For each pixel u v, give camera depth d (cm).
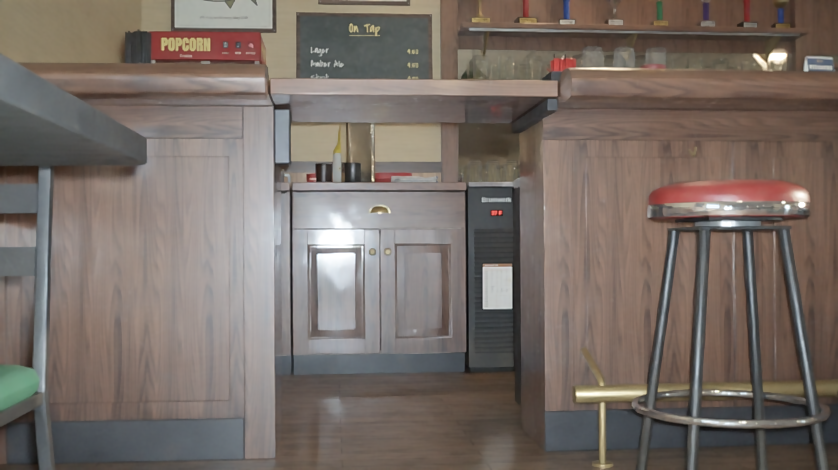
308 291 445.8
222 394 271.8
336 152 489.8
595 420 280.9
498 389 402.2
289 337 444.6
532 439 297.7
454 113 291.3
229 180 273.1
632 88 248.3
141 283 270.0
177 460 270.0
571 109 281.0
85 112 86.3
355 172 454.3
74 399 268.1
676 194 208.4
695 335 204.8
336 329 446.7
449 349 451.4
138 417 270.2
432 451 281.2
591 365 269.8
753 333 230.3
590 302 281.7
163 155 271.4
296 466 262.8
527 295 304.3
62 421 267.4
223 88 239.1
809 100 254.5
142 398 269.8
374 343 448.2
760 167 286.1
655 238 283.6
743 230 223.7
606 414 281.2
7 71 65.5
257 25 508.1
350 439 299.5
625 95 248.7
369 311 448.1
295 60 511.6
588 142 282.6
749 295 229.4
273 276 272.8
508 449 283.2
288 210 445.0
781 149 288.0
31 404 131.4
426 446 288.3
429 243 451.0
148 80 236.8
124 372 269.4
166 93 238.5
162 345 270.4
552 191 280.3
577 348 281.8
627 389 260.5
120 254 269.6
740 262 285.3
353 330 447.6
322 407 359.7
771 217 210.6
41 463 138.4
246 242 272.2
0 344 265.8
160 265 270.5
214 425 270.9
